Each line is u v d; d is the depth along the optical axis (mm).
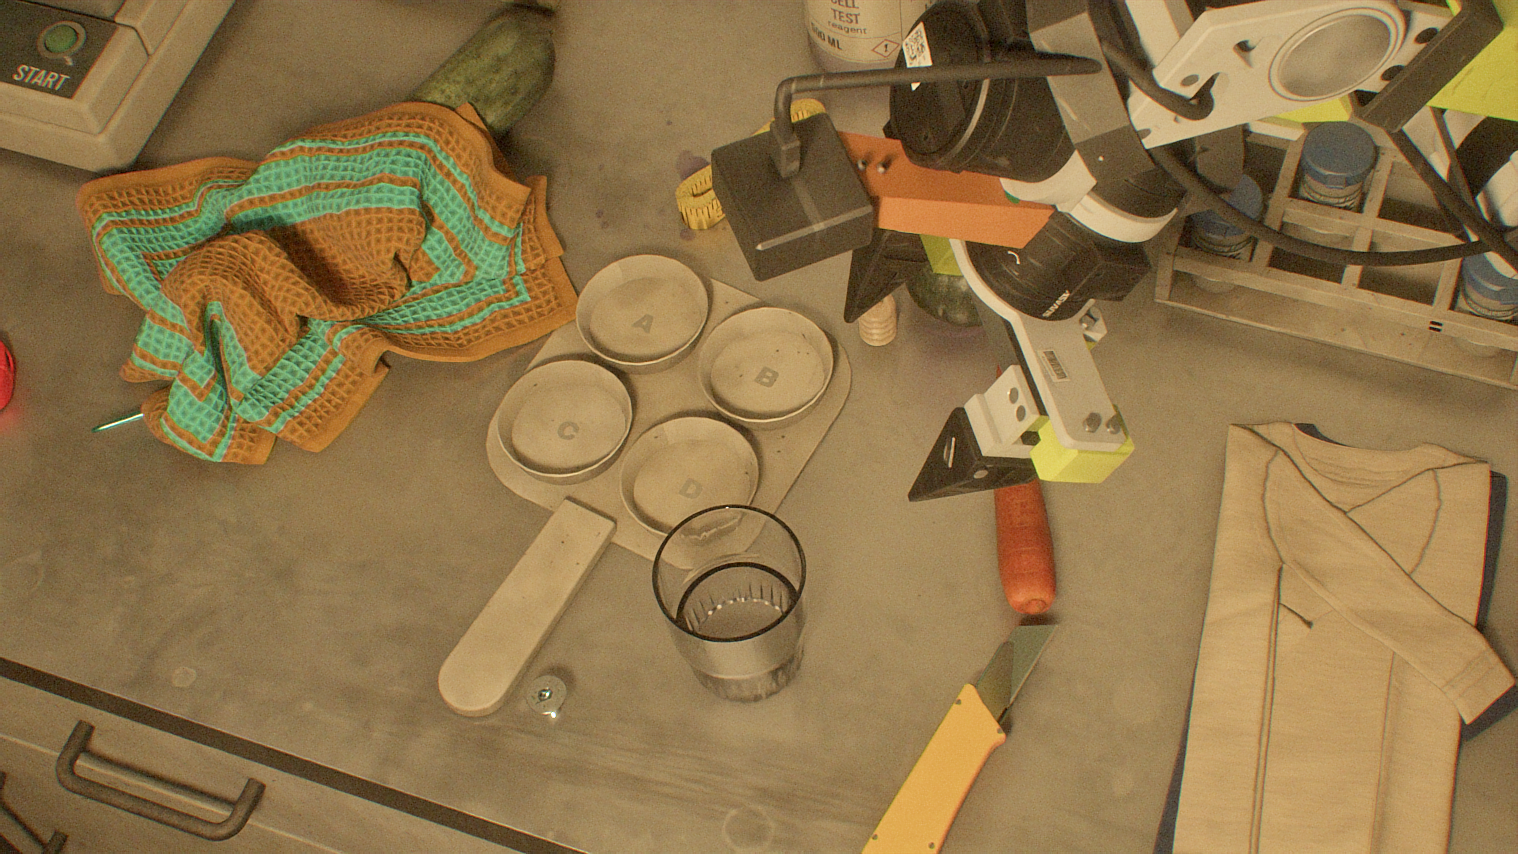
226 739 1114
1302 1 688
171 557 1159
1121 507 1117
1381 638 1047
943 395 1162
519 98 1257
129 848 1484
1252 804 1017
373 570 1143
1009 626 1090
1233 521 1080
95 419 1209
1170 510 1113
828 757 1064
